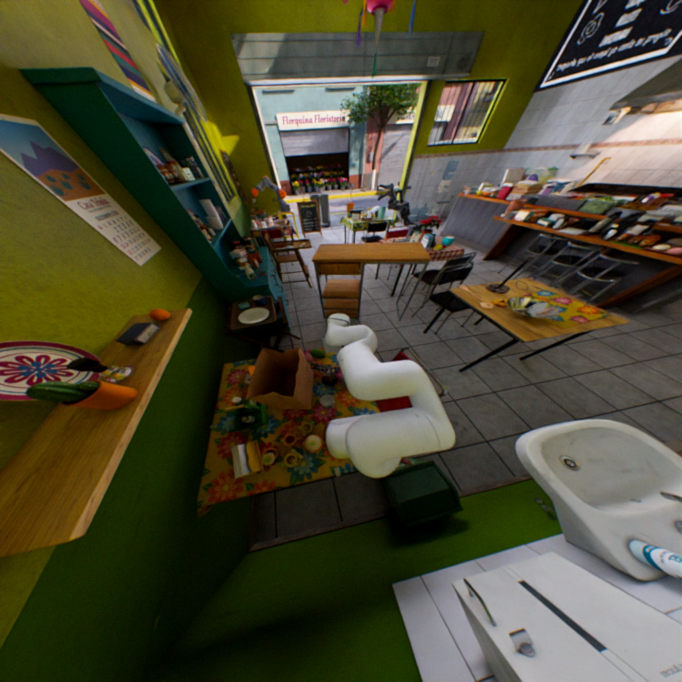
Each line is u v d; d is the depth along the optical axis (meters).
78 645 0.375
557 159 3.672
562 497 0.533
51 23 0.729
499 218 2.842
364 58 2.824
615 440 0.680
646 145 2.791
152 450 0.627
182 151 1.371
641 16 1.878
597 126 3.141
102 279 0.633
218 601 0.654
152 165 0.803
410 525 0.786
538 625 0.304
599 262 2.261
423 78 3.210
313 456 0.708
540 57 3.328
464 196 3.597
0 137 0.483
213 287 1.417
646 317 2.095
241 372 1.012
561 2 2.892
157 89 1.478
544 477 0.567
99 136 0.710
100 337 0.576
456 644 0.388
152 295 0.822
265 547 0.942
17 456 0.365
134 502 0.536
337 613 0.517
